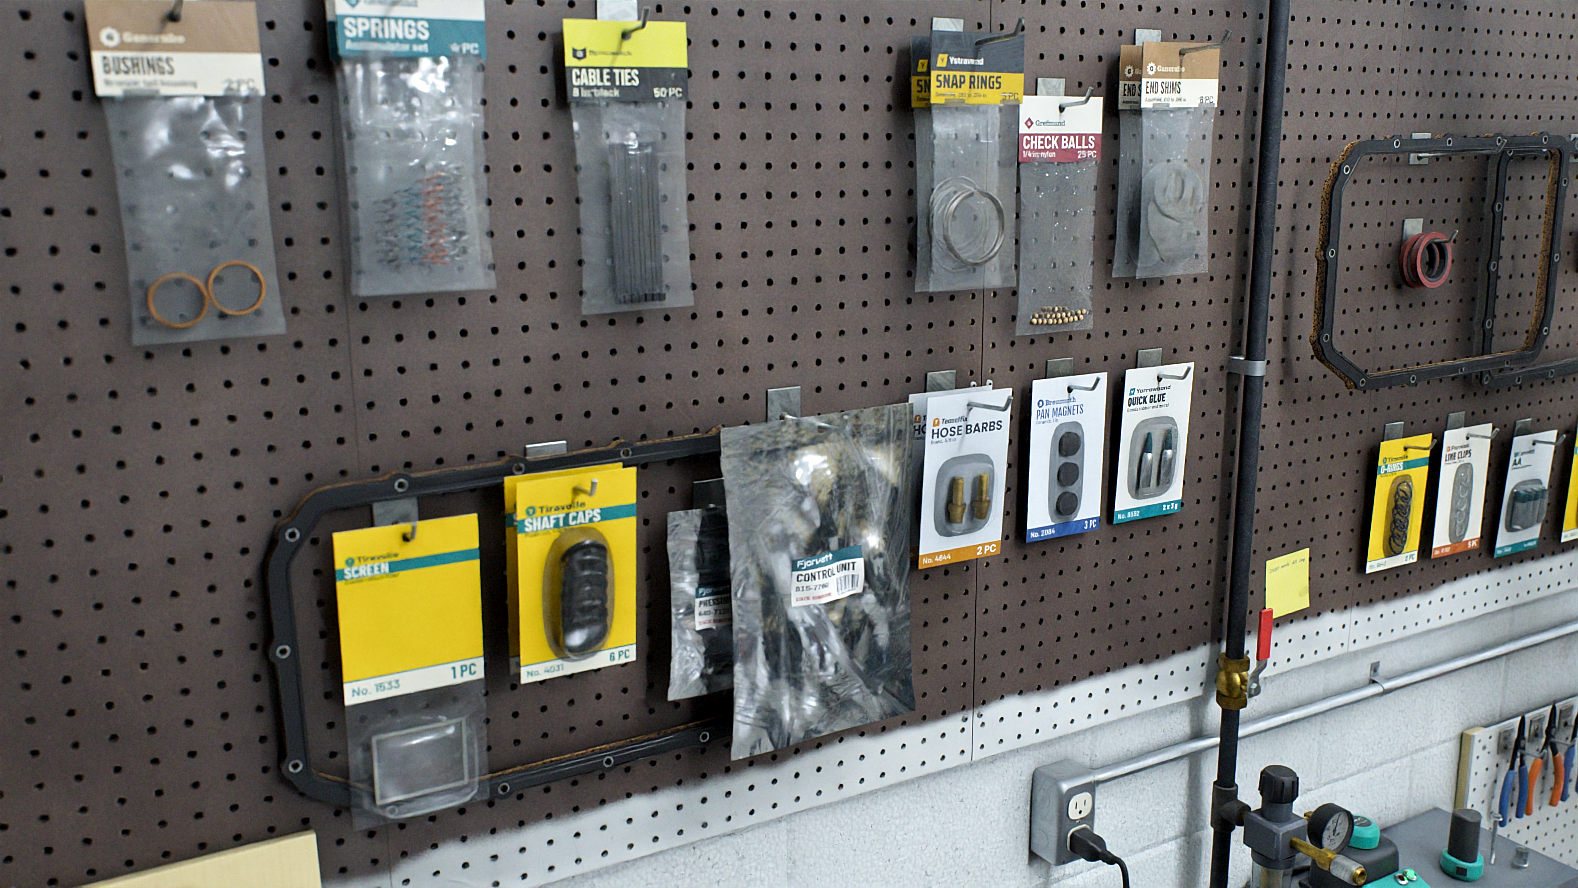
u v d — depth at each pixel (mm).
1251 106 1448
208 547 986
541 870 1177
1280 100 1412
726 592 1174
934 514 1275
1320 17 1477
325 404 1010
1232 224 1466
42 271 900
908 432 1210
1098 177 1356
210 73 912
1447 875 1739
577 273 1092
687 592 1156
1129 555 1479
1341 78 1512
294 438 1003
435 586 1044
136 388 942
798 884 1352
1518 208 1726
